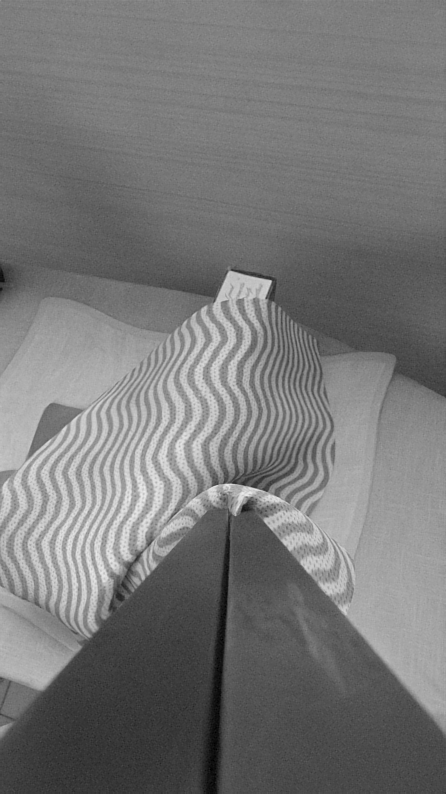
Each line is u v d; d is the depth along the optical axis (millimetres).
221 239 476
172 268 580
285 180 359
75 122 358
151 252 551
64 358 299
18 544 200
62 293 317
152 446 183
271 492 255
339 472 257
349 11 224
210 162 362
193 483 177
